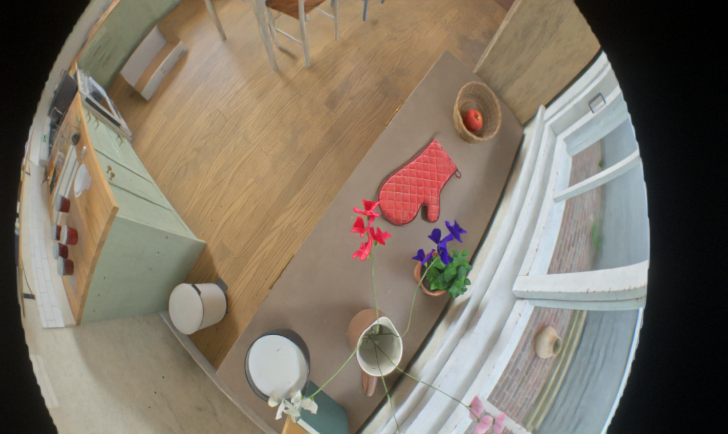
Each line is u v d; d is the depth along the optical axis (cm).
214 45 177.4
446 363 53.4
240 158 164.3
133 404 71.0
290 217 159.6
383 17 178.9
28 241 37.6
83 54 96.3
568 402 108.4
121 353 85.9
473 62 174.3
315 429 45.7
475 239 71.1
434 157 71.0
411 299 69.4
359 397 66.5
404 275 70.1
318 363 67.7
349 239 71.3
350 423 65.6
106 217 67.7
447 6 183.5
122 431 53.9
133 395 75.0
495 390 145.4
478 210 72.0
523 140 76.5
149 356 104.8
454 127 75.1
